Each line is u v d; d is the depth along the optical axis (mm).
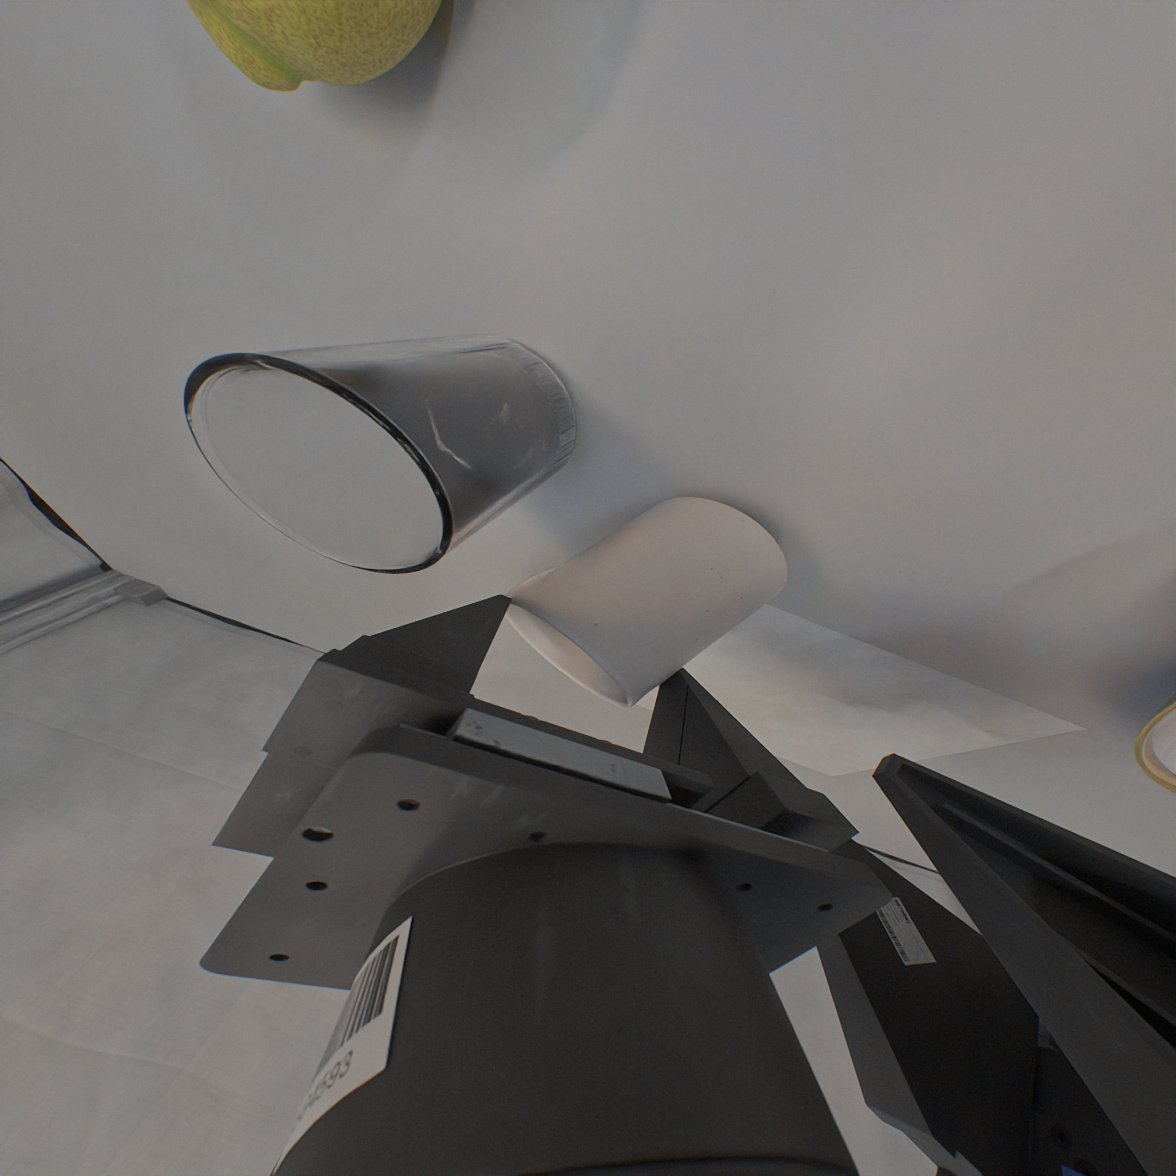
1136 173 100
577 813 58
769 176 115
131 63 131
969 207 110
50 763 370
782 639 268
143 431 272
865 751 356
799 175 113
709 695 156
